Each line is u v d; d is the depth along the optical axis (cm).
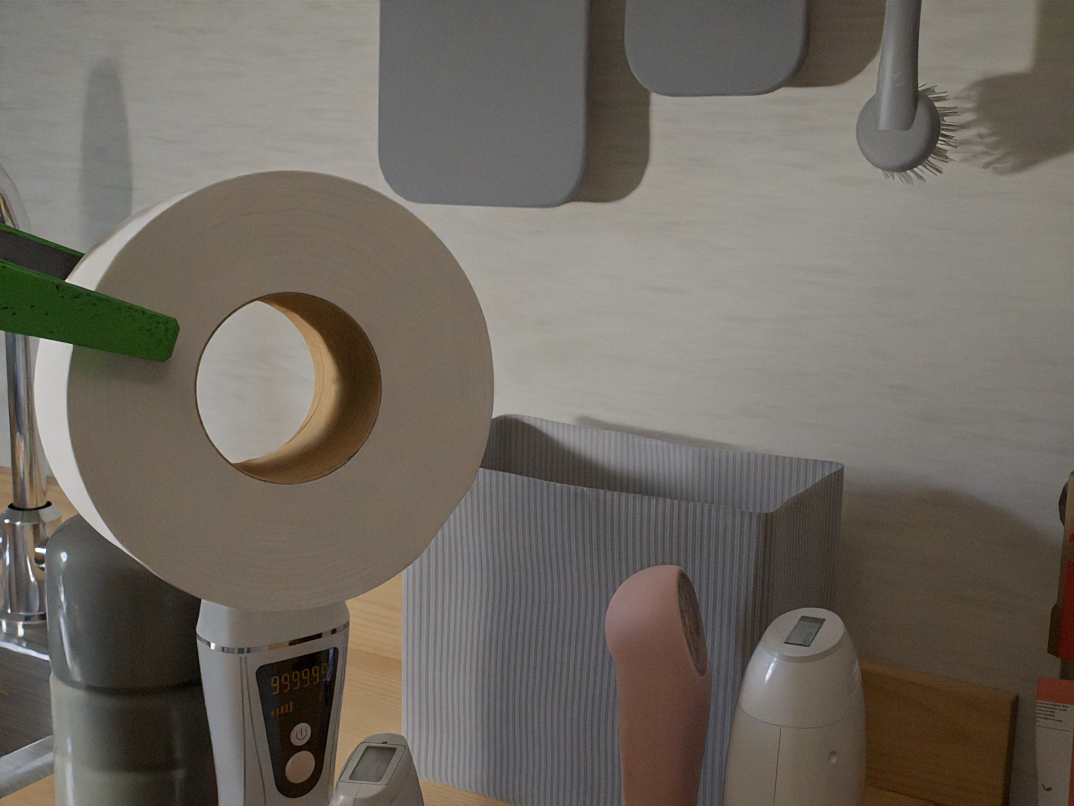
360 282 52.8
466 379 54.5
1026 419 85.4
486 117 94.9
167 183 114.6
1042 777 76.1
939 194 85.7
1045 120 82.2
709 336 94.3
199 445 50.9
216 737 70.4
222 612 68.3
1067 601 80.6
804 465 88.7
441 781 90.8
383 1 97.3
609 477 94.6
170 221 50.2
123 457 50.0
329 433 56.6
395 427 53.6
